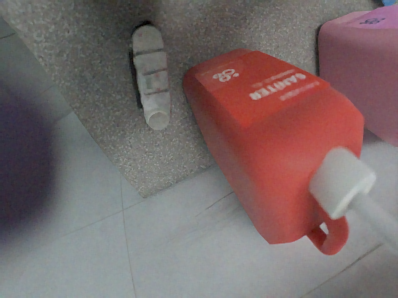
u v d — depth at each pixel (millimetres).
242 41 305
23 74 870
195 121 365
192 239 339
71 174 604
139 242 362
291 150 138
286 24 306
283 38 321
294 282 236
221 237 327
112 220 419
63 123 1003
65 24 209
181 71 305
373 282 204
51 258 380
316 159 139
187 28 269
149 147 365
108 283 309
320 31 318
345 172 124
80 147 714
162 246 344
